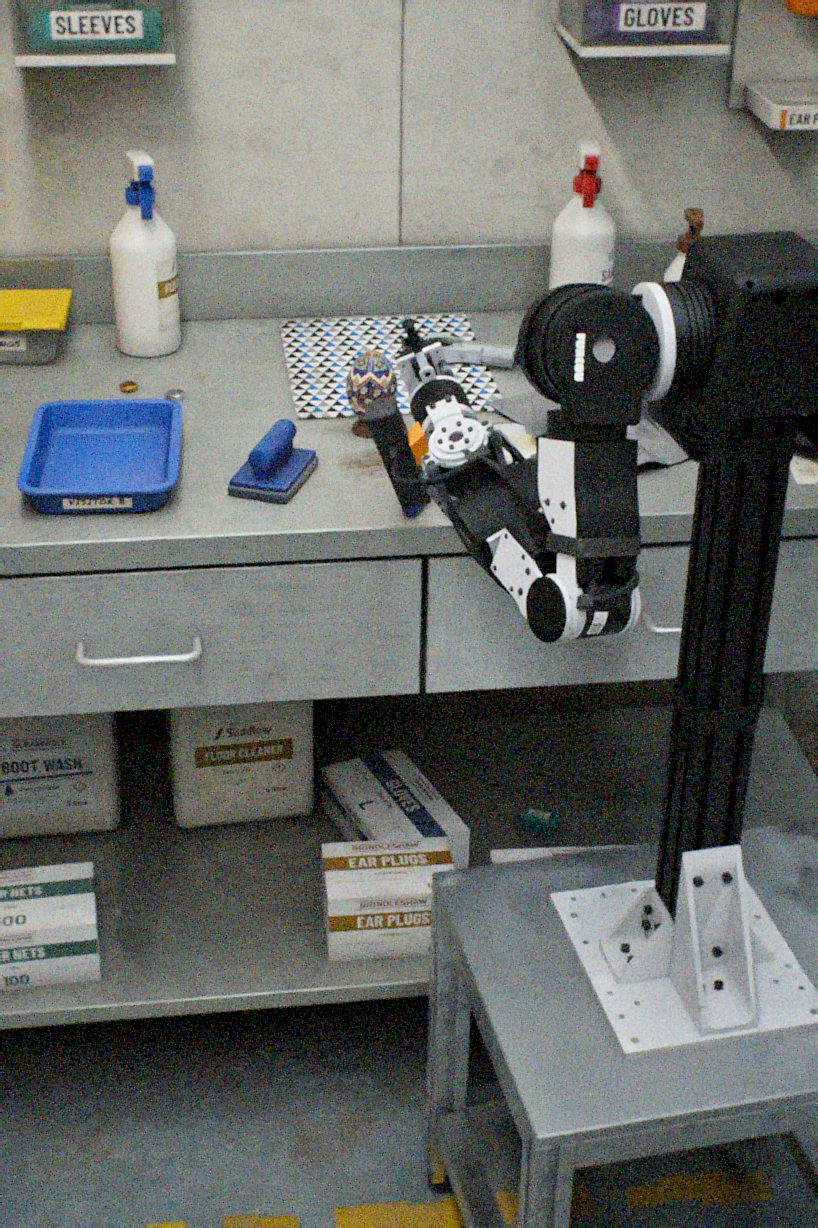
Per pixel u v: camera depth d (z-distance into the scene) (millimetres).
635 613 1552
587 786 2560
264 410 2112
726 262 1490
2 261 2285
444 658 1957
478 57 2251
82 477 1945
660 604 1958
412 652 1947
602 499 1504
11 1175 2244
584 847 2332
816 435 1584
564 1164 1708
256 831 2458
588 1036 1798
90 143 2241
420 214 2342
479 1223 2014
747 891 1982
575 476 1495
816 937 1933
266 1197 2219
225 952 2243
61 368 2213
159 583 1865
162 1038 2455
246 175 2287
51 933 2146
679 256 2308
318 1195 2223
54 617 1869
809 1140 2128
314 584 1890
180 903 2324
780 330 1481
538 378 1517
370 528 1861
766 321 1474
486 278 2381
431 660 1956
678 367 1489
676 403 1551
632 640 1977
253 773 2425
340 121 2268
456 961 1953
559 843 2445
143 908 2314
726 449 1562
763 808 2520
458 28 2230
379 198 2324
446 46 2239
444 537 1876
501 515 1607
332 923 2199
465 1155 2100
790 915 1964
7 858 2399
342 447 2027
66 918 2157
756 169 2371
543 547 1556
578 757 2622
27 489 1846
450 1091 2152
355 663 1945
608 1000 1829
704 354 1491
